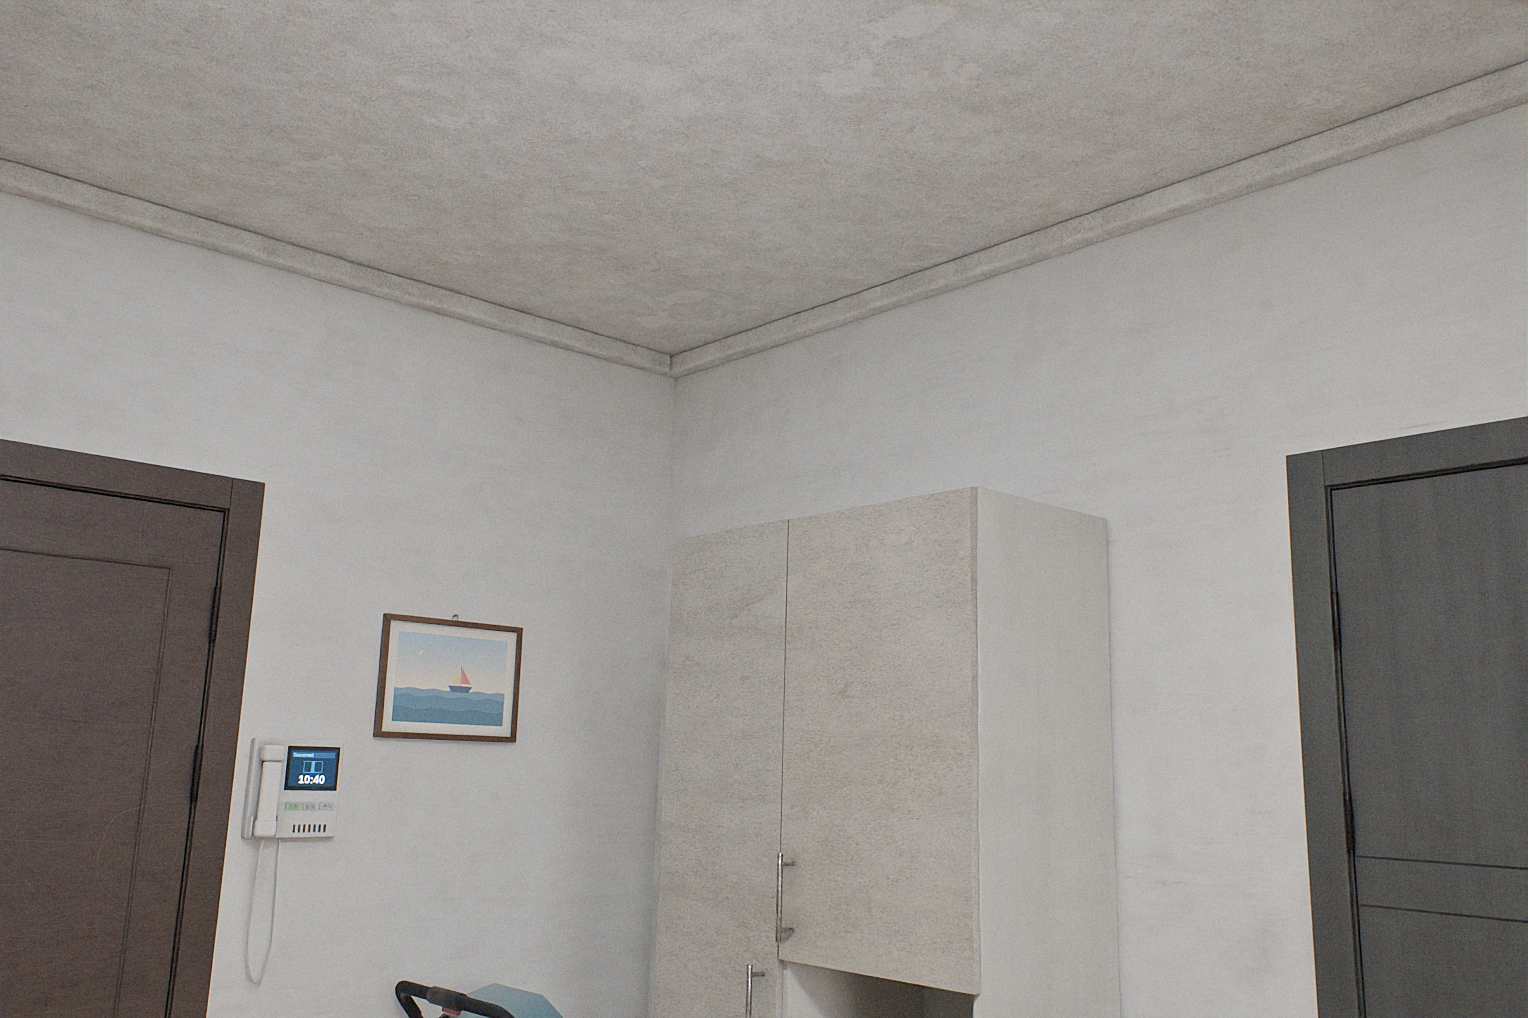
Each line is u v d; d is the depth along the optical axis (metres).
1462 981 2.161
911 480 3.212
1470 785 2.193
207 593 2.995
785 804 2.721
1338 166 2.525
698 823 2.914
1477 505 2.250
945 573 2.496
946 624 2.475
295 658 3.109
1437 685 2.253
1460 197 2.350
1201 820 2.527
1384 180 2.455
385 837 3.202
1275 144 2.560
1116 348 2.831
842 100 2.432
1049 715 2.551
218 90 2.473
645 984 3.650
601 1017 3.543
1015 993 2.378
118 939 2.790
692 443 3.883
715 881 2.844
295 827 3.031
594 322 3.668
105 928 2.776
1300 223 2.564
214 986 2.903
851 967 2.522
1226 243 2.675
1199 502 2.630
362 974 3.124
